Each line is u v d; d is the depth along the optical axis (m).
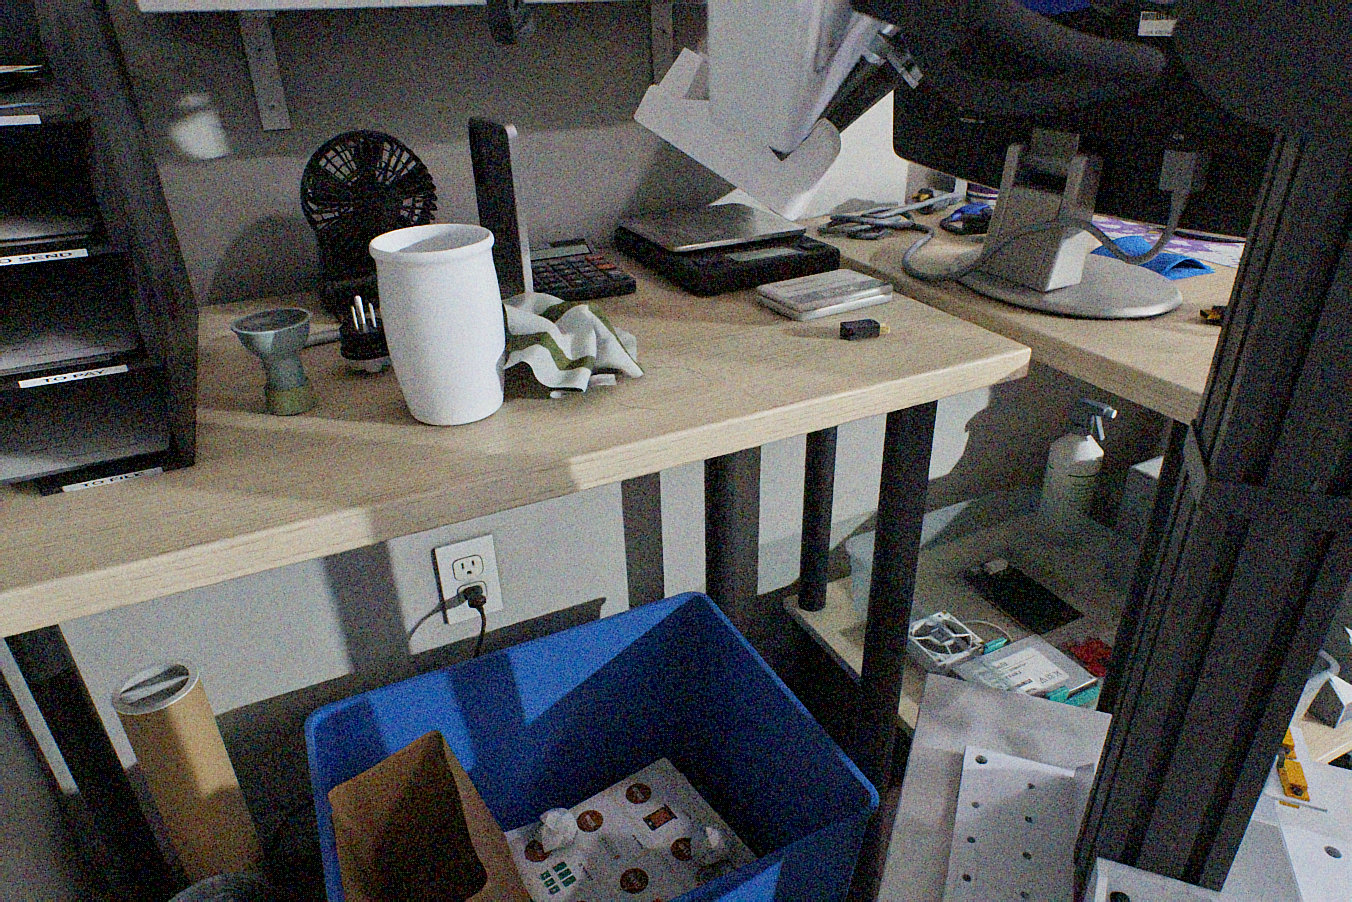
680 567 1.219
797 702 0.938
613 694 1.116
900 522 0.738
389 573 1.021
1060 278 0.731
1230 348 0.372
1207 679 0.409
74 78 0.435
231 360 0.673
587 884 0.968
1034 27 0.115
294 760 1.068
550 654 1.051
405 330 0.522
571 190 0.932
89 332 0.520
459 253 0.506
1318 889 0.533
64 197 0.558
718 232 0.860
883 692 0.826
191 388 0.591
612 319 0.737
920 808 0.605
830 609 1.238
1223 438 0.360
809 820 0.945
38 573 0.422
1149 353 0.640
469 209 0.892
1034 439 1.455
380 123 0.823
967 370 0.635
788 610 1.257
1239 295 0.377
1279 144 0.349
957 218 1.013
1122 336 0.673
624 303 0.774
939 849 0.575
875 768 0.873
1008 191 0.761
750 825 1.086
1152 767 0.452
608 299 0.786
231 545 0.446
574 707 1.095
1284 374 0.348
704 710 1.161
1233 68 0.147
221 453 0.532
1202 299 0.747
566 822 1.007
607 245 0.975
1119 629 0.734
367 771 0.894
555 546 1.111
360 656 1.049
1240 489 0.364
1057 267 0.724
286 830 1.092
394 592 1.035
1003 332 0.721
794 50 0.120
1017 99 0.127
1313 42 0.138
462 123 0.855
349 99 0.803
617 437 0.539
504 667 1.029
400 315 0.518
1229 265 0.833
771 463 1.215
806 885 0.828
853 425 1.256
